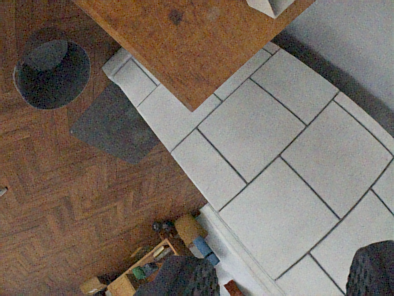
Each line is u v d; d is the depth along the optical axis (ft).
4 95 2.814
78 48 2.620
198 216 9.707
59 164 4.307
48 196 4.624
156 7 0.336
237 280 8.366
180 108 2.781
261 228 2.082
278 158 2.204
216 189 2.349
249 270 8.232
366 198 1.784
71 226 5.738
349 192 1.863
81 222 5.879
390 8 1.240
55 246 5.873
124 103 4.329
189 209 9.112
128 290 8.563
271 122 2.325
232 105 2.539
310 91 2.254
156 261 8.582
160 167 6.299
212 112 2.610
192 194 8.393
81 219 5.799
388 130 2.517
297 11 0.510
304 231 1.928
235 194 2.270
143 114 2.969
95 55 3.382
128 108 4.460
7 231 4.417
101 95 3.925
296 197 2.042
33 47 2.138
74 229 5.894
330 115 2.112
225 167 2.378
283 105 2.370
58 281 7.287
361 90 2.504
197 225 8.871
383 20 1.408
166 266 0.222
